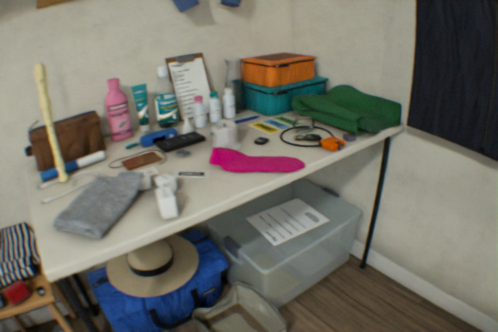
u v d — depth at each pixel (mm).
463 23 748
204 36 1228
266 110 1228
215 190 778
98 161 932
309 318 1257
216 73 1322
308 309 1304
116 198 709
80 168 900
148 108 1198
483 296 1000
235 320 1265
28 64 864
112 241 613
